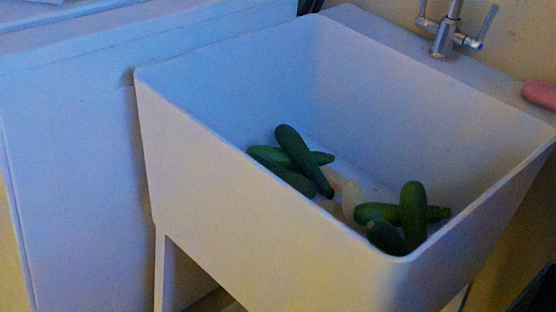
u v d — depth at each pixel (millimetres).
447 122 1160
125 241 1297
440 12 1226
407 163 1259
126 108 1107
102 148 1113
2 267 1237
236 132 1280
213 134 881
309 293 867
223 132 1248
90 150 1095
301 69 1352
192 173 978
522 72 1149
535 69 1129
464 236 869
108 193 1184
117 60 1039
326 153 1406
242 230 935
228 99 1213
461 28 1206
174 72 1073
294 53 1307
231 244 981
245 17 1223
